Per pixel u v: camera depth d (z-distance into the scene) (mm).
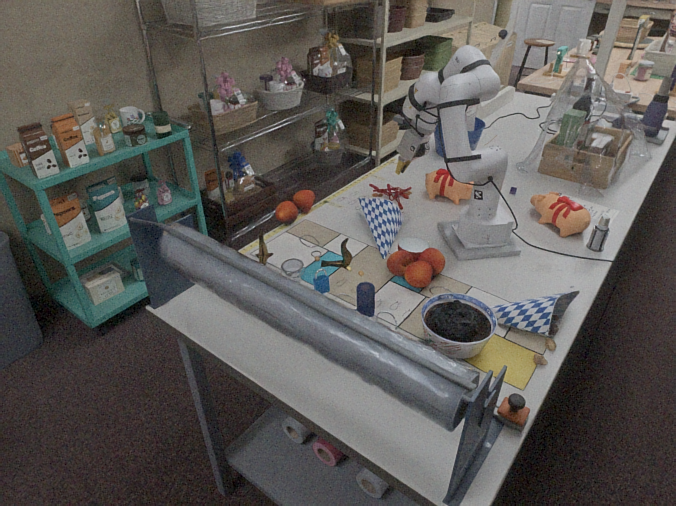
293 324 902
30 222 2346
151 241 1128
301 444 1676
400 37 3615
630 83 2904
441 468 857
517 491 1743
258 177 3183
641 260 2934
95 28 2273
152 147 2171
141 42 2476
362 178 1817
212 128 2464
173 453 1864
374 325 857
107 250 2742
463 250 1394
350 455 909
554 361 1066
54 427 1956
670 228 3241
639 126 2180
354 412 954
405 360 791
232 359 1068
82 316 2316
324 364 1057
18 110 2135
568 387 2133
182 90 2769
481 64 1244
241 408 2038
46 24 2105
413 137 1528
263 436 1701
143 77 2552
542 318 1097
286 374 1034
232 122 2698
